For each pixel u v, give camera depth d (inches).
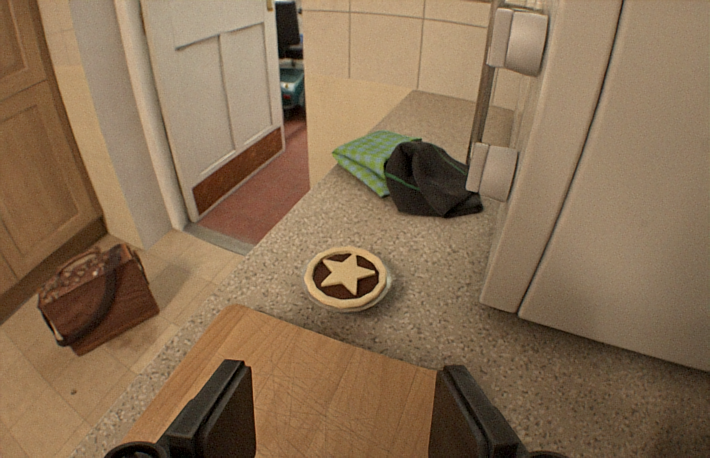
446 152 18.57
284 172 88.43
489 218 14.96
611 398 8.50
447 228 14.42
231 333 9.68
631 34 5.19
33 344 47.76
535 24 7.23
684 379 8.55
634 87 5.69
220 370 3.45
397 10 24.88
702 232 6.35
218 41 63.53
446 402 3.35
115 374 45.74
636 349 8.90
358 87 29.99
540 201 8.04
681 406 7.89
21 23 39.07
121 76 50.56
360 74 29.22
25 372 43.61
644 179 6.53
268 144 88.89
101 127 50.20
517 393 8.95
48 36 43.54
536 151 7.44
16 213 48.11
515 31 7.43
